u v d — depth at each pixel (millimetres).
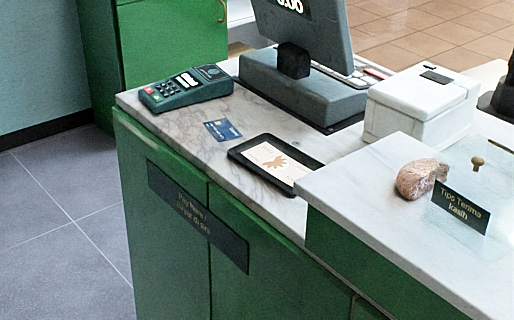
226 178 1180
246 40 3395
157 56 2666
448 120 1227
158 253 1529
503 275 783
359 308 962
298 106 1373
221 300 1339
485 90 1807
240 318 1296
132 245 1653
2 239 2302
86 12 2648
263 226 1107
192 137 1299
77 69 2841
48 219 2401
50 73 2766
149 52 2632
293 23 1342
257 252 1149
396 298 885
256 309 1227
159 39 2636
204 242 1309
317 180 941
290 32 1374
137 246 1626
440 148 1255
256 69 1448
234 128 1330
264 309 1201
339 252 953
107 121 2879
